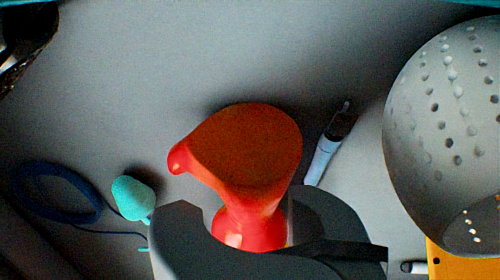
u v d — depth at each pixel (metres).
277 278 0.153
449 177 0.164
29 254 0.424
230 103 0.269
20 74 0.218
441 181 0.167
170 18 0.218
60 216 0.384
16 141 0.312
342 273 0.154
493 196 0.241
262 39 0.227
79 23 0.221
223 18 0.217
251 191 0.240
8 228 0.388
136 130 0.295
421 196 0.180
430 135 0.170
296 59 0.238
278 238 0.327
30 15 0.214
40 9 0.211
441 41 0.181
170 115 0.281
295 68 0.243
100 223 0.418
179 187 0.353
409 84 0.185
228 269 0.159
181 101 0.269
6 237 0.383
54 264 0.476
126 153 0.318
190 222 0.195
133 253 0.477
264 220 0.293
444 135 0.164
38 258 0.441
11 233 0.393
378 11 0.208
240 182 0.237
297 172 0.328
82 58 0.242
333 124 0.264
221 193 0.255
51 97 0.270
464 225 0.231
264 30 0.222
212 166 0.243
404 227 0.397
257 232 0.311
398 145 0.189
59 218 0.399
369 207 0.367
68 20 0.219
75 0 0.209
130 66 0.247
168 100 0.269
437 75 0.171
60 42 0.232
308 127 0.284
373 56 0.232
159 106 0.274
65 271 0.503
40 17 0.215
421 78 0.179
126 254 0.481
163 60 0.242
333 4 0.207
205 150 0.248
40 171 0.329
